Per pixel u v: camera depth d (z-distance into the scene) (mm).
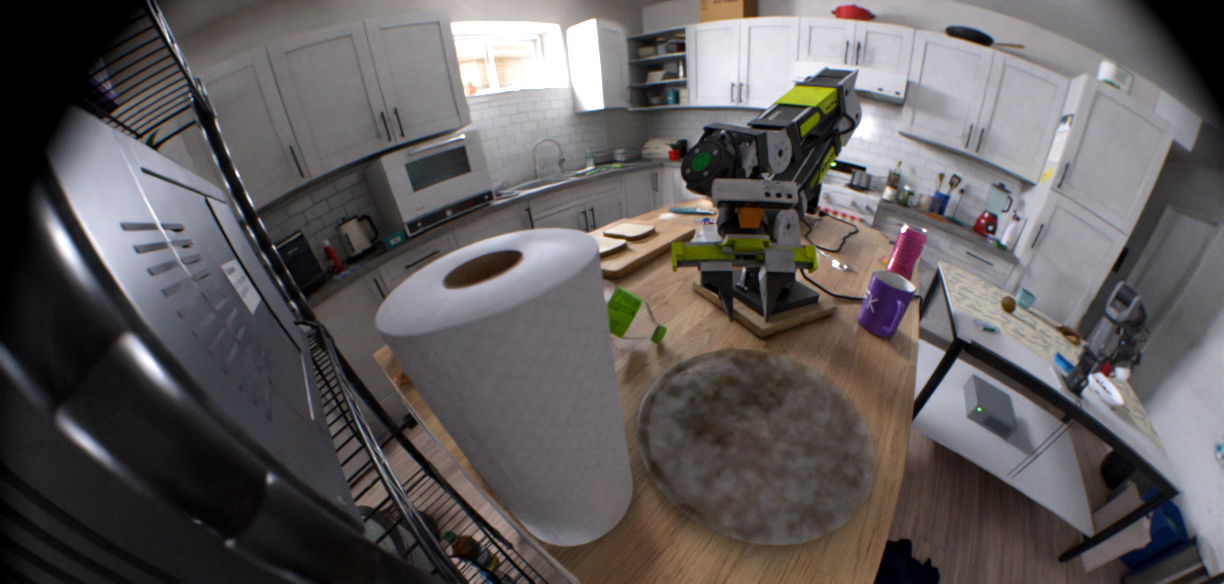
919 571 959
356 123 816
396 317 122
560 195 1771
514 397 143
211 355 74
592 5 1306
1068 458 953
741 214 309
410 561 407
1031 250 991
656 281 610
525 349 129
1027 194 953
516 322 118
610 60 1536
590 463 210
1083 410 547
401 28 631
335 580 70
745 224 321
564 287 125
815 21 982
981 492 1164
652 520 299
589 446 199
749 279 536
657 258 692
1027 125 653
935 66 793
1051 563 845
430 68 882
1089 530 696
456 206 1331
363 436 223
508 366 130
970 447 1081
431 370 124
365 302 1200
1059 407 611
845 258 711
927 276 1599
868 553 258
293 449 121
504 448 167
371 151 956
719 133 308
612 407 208
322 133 723
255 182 605
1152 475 352
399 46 695
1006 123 742
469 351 118
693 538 286
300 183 776
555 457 185
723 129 287
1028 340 789
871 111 1398
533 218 1717
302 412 167
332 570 68
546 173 2090
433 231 1271
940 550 1033
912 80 946
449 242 1404
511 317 116
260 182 624
